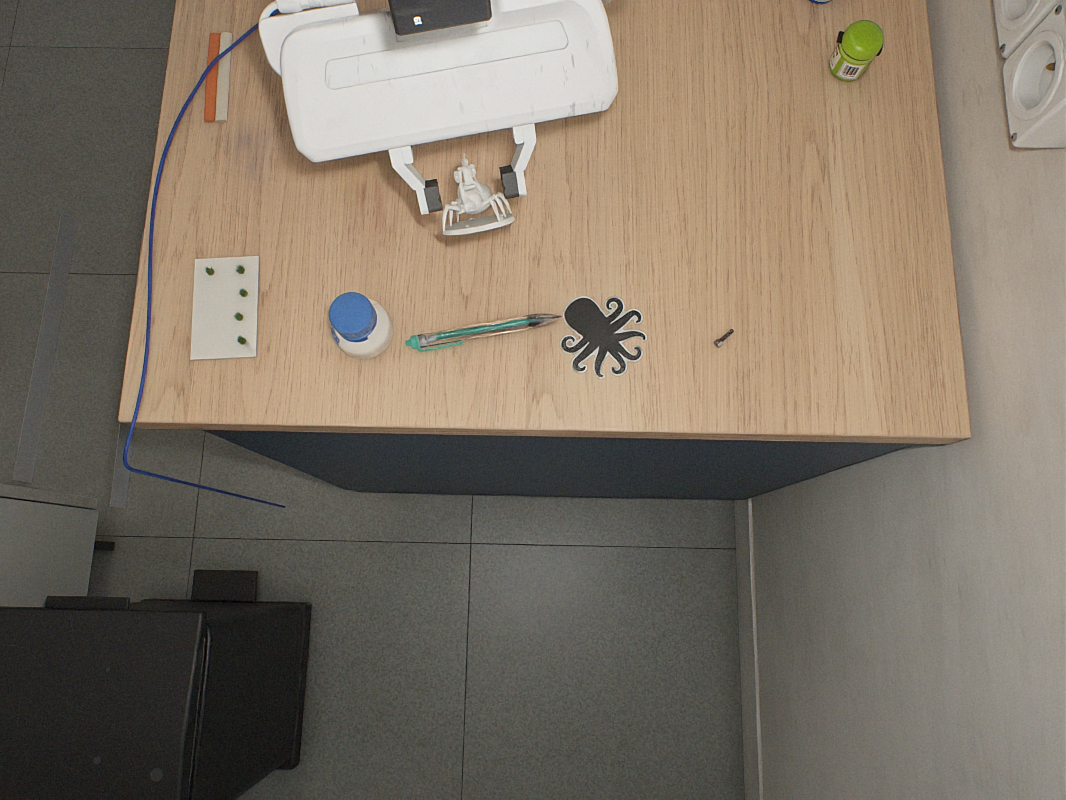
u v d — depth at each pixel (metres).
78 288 1.448
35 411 1.111
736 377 0.619
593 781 1.258
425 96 0.446
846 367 0.621
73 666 0.868
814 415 0.612
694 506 1.352
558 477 1.014
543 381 0.620
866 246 0.643
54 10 1.579
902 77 0.677
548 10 0.426
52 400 1.402
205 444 1.383
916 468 0.718
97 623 0.882
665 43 0.686
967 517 0.631
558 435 0.636
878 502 0.796
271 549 1.342
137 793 0.837
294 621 1.228
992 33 0.609
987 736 0.598
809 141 0.664
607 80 0.453
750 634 1.235
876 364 0.621
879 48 0.639
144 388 0.621
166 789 0.837
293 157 0.664
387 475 1.032
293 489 1.364
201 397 0.619
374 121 0.449
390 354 0.626
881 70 0.678
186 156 0.665
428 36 0.418
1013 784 0.564
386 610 1.318
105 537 1.348
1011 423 0.575
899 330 0.627
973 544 0.622
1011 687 0.569
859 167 0.658
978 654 0.612
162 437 1.386
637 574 1.328
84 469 1.375
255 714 1.063
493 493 1.253
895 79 0.676
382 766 1.265
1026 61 0.508
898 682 0.745
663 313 0.632
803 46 0.684
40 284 1.451
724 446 0.735
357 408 0.616
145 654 0.872
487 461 0.874
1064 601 0.514
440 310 0.634
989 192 0.609
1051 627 0.526
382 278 0.640
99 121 1.524
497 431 0.623
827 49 0.683
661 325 0.629
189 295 0.638
